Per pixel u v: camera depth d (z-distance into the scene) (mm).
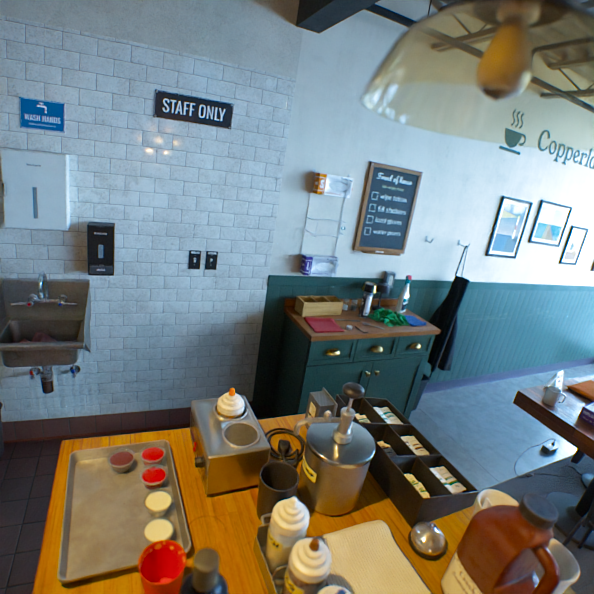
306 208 2362
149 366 2326
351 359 2379
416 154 2531
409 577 700
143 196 1967
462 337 3423
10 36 1499
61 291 1928
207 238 2188
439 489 888
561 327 4113
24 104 1608
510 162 2901
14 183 1619
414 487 829
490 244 3110
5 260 1805
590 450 1795
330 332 2262
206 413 928
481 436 2950
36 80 1596
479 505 761
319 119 2187
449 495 842
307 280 2540
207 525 766
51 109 1658
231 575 672
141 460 902
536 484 2466
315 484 821
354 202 2479
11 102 1588
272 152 2152
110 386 2269
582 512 2131
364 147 2364
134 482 835
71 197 1830
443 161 2640
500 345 3724
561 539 2040
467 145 2673
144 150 1888
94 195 1870
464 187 2801
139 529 726
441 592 691
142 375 2328
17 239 1795
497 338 3658
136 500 790
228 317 2420
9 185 1614
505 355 3829
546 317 3903
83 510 741
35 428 2169
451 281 3087
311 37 1997
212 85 1900
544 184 3153
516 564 565
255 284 2412
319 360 2281
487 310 3433
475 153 2728
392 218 2629
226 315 2410
